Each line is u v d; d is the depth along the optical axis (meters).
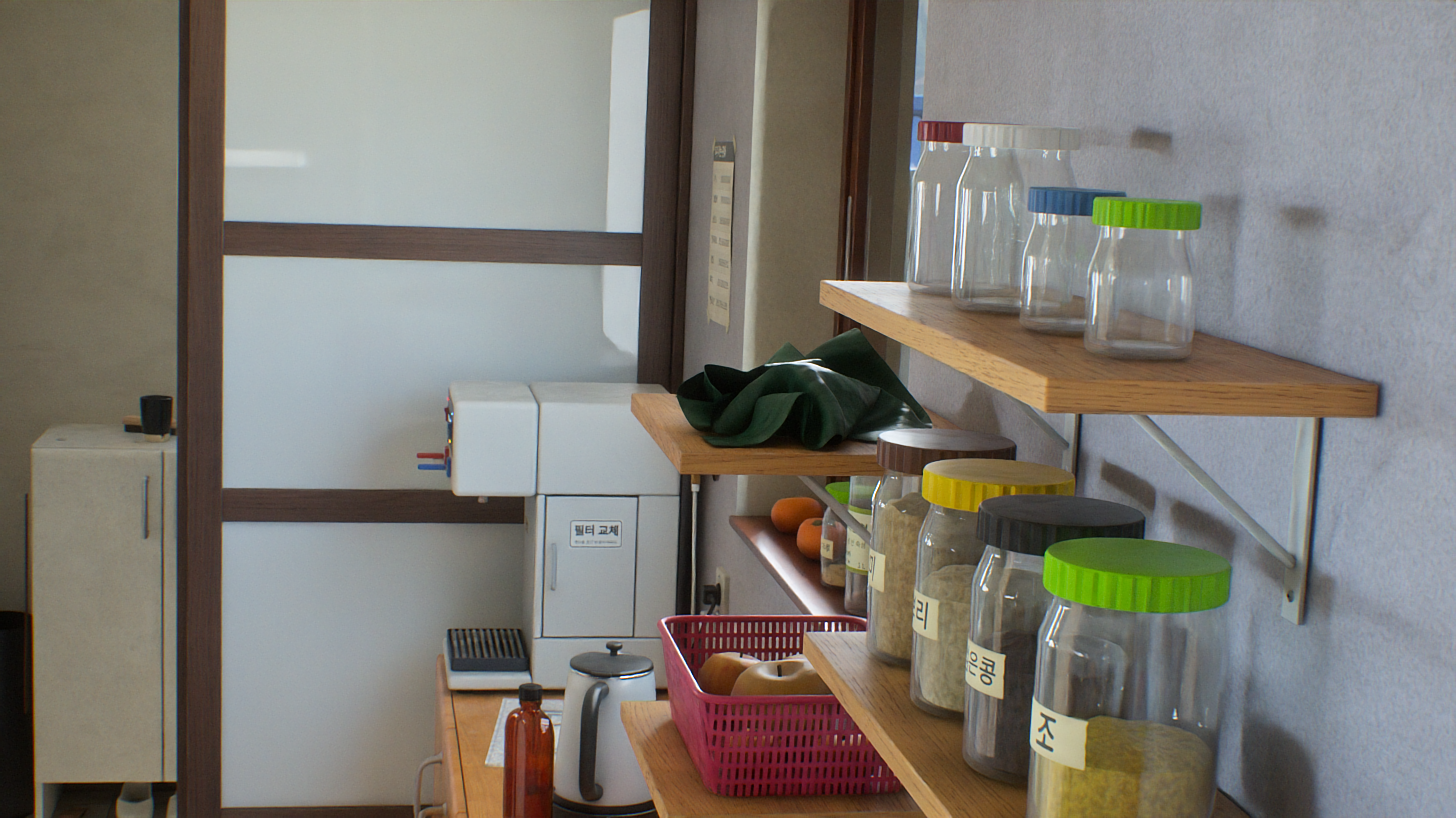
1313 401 1.186
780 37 3.171
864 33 3.119
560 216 3.791
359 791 3.888
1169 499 1.510
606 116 3.778
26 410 5.151
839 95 3.199
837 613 2.663
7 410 5.144
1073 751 1.247
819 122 3.200
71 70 5.050
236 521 3.764
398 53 3.700
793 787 1.937
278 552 3.796
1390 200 1.188
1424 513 1.144
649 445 3.497
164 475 4.883
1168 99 1.523
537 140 3.764
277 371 3.747
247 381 3.741
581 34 3.749
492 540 3.859
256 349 3.735
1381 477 1.193
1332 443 1.255
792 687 2.010
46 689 4.907
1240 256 1.393
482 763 3.161
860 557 2.635
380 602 3.841
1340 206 1.249
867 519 2.624
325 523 3.803
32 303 5.116
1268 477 1.344
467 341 3.797
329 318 3.749
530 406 3.455
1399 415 1.174
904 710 1.562
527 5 3.725
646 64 3.776
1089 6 1.695
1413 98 1.163
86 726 4.935
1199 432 1.457
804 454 1.845
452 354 3.796
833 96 3.198
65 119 5.064
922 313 1.494
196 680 3.793
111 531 4.878
